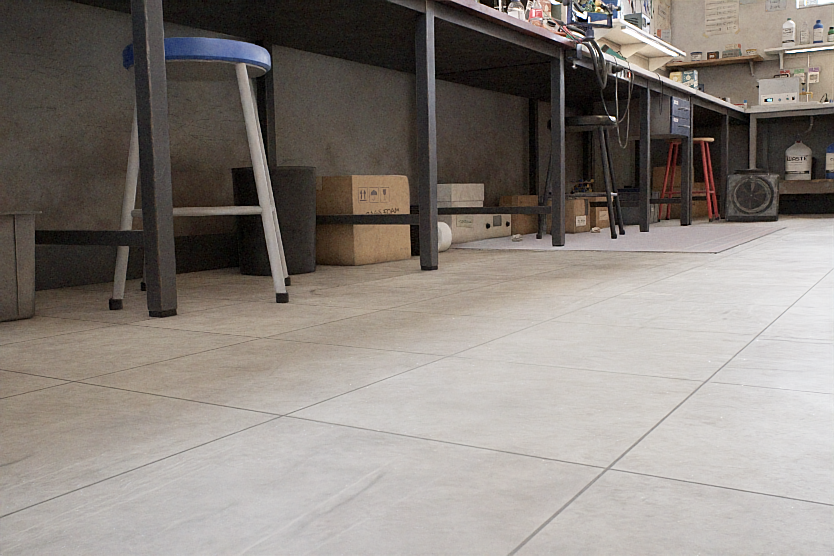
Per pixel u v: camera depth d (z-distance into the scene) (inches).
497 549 19.44
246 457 26.78
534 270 88.54
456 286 74.92
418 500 22.67
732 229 162.10
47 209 79.92
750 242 125.61
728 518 20.95
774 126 252.22
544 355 42.38
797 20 246.08
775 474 24.08
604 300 63.07
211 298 70.05
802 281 72.66
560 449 26.87
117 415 32.41
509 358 41.81
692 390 34.32
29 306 60.01
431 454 26.65
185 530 20.97
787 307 57.25
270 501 22.84
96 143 84.37
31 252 59.81
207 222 97.72
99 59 84.34
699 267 87.70
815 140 246.57
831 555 18.72
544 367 39.48
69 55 81.40
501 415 31.13
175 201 93.46
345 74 119.68
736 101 257.36
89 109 83.53
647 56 244.00
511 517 21.33
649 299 63.06
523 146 172.77
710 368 38.43
